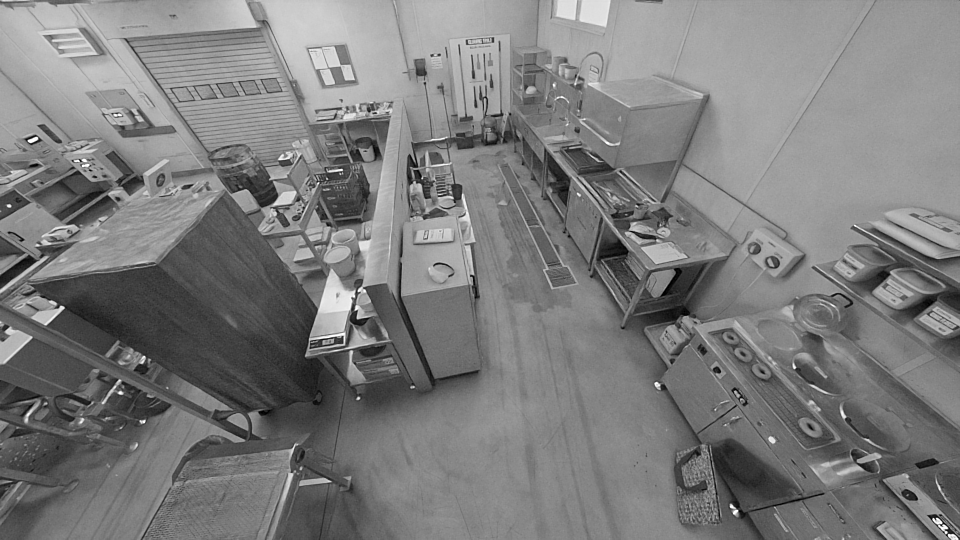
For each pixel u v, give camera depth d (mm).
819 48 1664
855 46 1524
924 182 1377
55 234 2773
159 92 5138
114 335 1600
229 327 1718
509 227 4332
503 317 3182
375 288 1672
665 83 2721
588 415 2433
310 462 1687
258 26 4679
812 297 1814
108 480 2272
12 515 2144
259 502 1421
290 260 4045
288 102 5609
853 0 1504
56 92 4954
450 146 6547
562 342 2929
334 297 2387
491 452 2277
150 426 2547
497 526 1967
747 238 2258
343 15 4981
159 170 3597
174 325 1622
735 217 2323
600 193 3399
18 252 4147
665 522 1939
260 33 4897
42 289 1346
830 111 1662
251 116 5648
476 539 1926
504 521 1983
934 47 1289
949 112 1279
